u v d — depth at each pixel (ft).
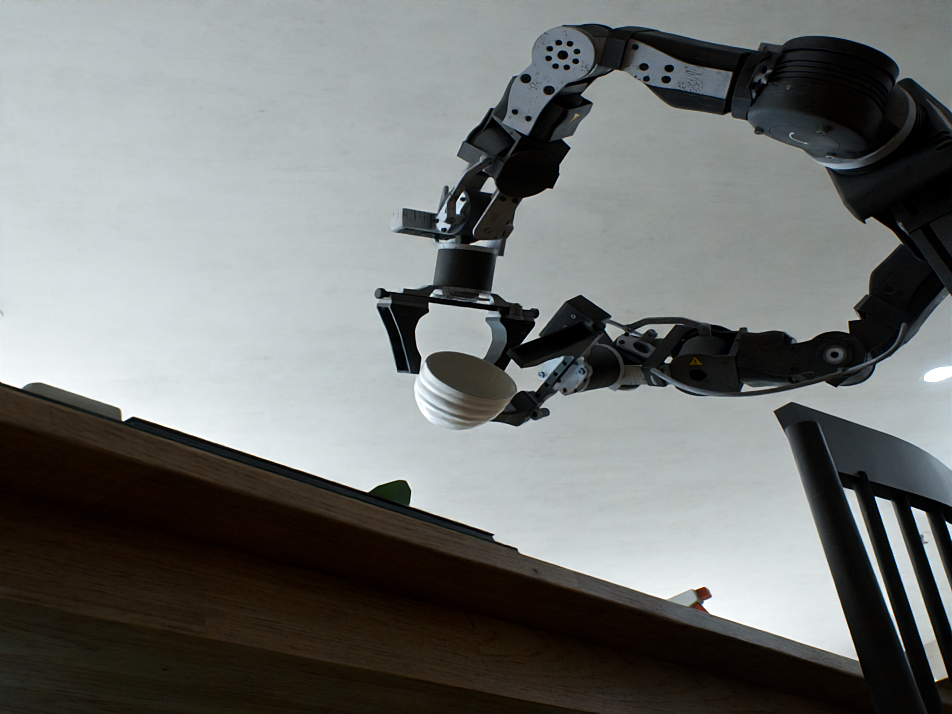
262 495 2.598
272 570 2.812
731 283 12.342
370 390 12.761
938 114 4.154
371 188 10.252
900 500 3.784
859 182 4.135
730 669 4.107
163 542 2.613
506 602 3.289
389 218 10.603
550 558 17.048
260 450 13.342
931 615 3.611
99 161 9.455
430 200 10.507
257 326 11.521
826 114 3.823
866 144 3.937
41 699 3.263
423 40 9.048
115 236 10.173
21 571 2.298
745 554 18.188
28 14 8.250
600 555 17.270
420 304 4.448
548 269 11.606
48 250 10.166
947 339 14.043
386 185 10.255
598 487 15.526
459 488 14.880
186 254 10.514
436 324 12.010
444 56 9.211
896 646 3.238
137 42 8.600
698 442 15.015
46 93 8.824
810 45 3.893
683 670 3.970
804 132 3.937
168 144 9.439
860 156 4.040
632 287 12.092
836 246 12.143
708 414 14.481
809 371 4.664
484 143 4.425
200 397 12.310
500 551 3.161
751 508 16.884
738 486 16.237
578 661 3.537
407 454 13.983
